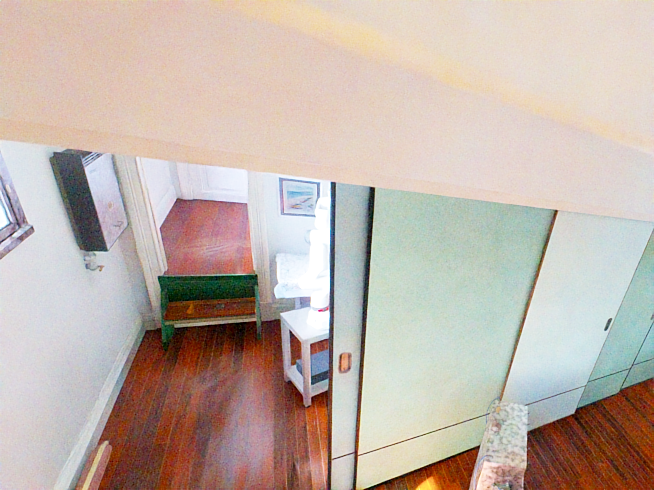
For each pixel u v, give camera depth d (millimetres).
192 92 919
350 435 1995
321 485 2233
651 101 307
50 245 1804
